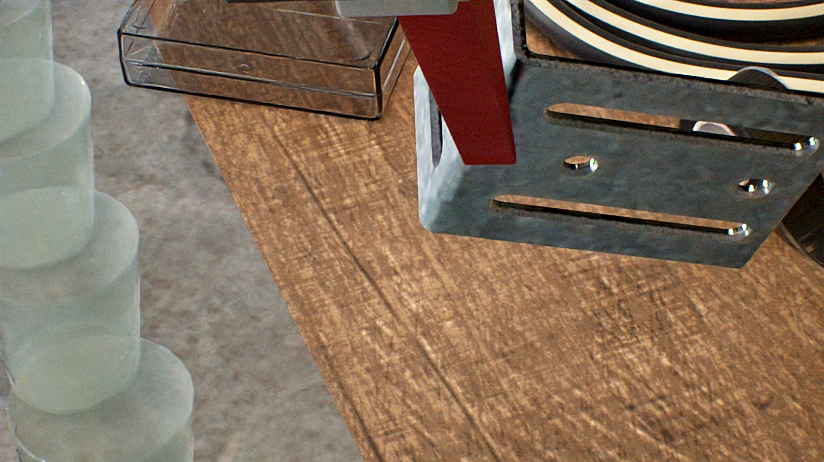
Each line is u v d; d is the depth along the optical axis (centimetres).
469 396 77.7
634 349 79.1
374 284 82.0
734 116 45.7
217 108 89.7
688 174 47.5
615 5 92.5
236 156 87.5
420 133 49.9
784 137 82.1
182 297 81.9
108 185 86.6
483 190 47.7
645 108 45.3
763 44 91.5
